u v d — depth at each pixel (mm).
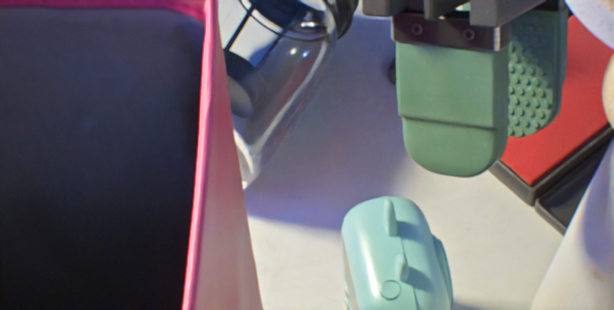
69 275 636
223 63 511
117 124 553
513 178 760
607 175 552
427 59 540
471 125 539
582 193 767
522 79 585
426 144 553
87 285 642
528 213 765
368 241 649
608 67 517
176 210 595
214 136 478
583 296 596
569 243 599
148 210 596
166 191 586
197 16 495
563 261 606
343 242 671
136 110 544
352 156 790
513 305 736
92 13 502
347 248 659
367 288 639
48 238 616
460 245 756
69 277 637
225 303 510
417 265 640
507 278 744
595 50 805
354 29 839
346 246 661
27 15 506
